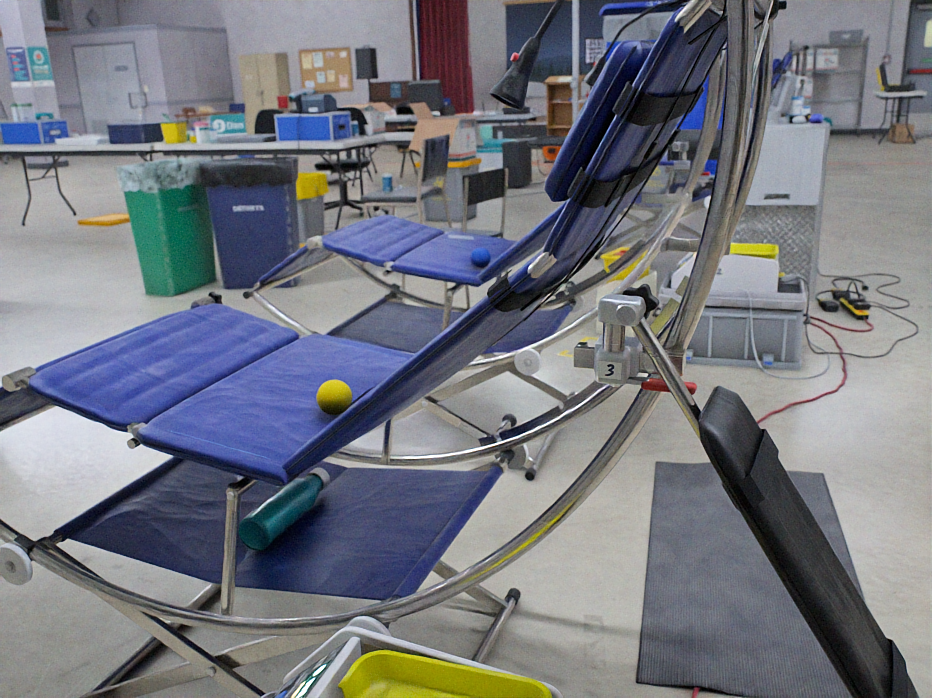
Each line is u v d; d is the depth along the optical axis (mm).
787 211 3874
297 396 1567
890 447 2729
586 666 1777
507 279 1102
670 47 945
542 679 1744
